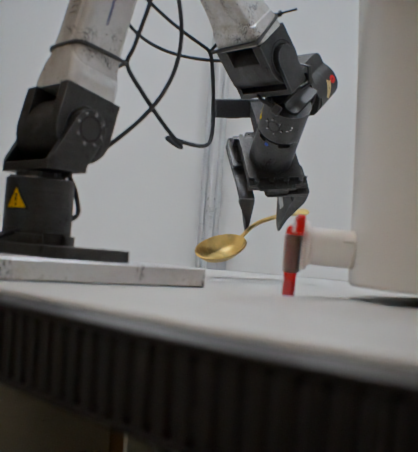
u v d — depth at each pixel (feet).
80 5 2.176
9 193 2.055
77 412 1.046
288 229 1.996
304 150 4.350
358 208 1.965
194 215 4.799
